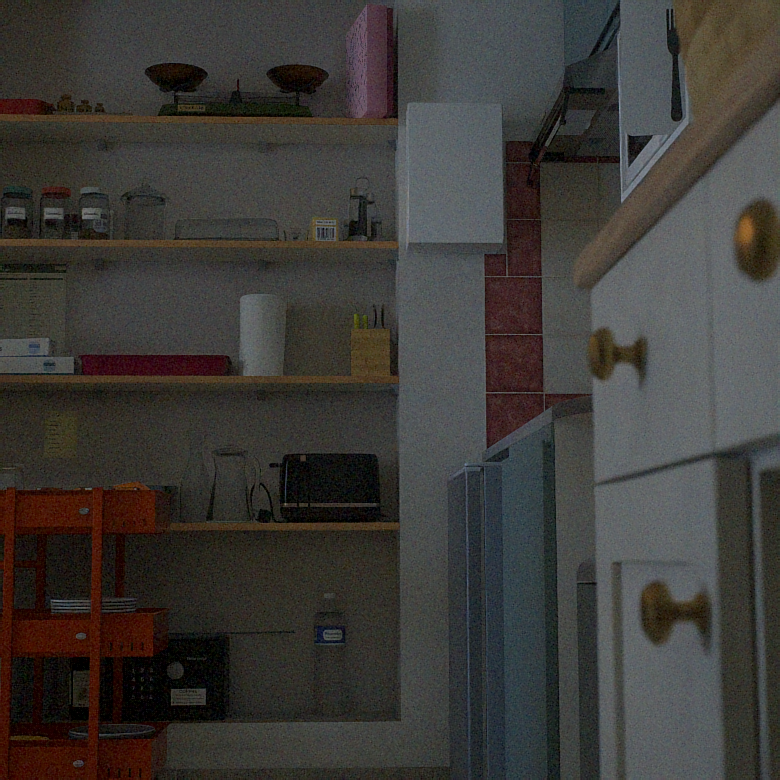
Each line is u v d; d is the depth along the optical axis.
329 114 4.152
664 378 0.851
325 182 4.128
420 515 3.849
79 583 3.963
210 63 4.153
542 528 2.652
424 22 4.010
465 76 3.998
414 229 3.797
